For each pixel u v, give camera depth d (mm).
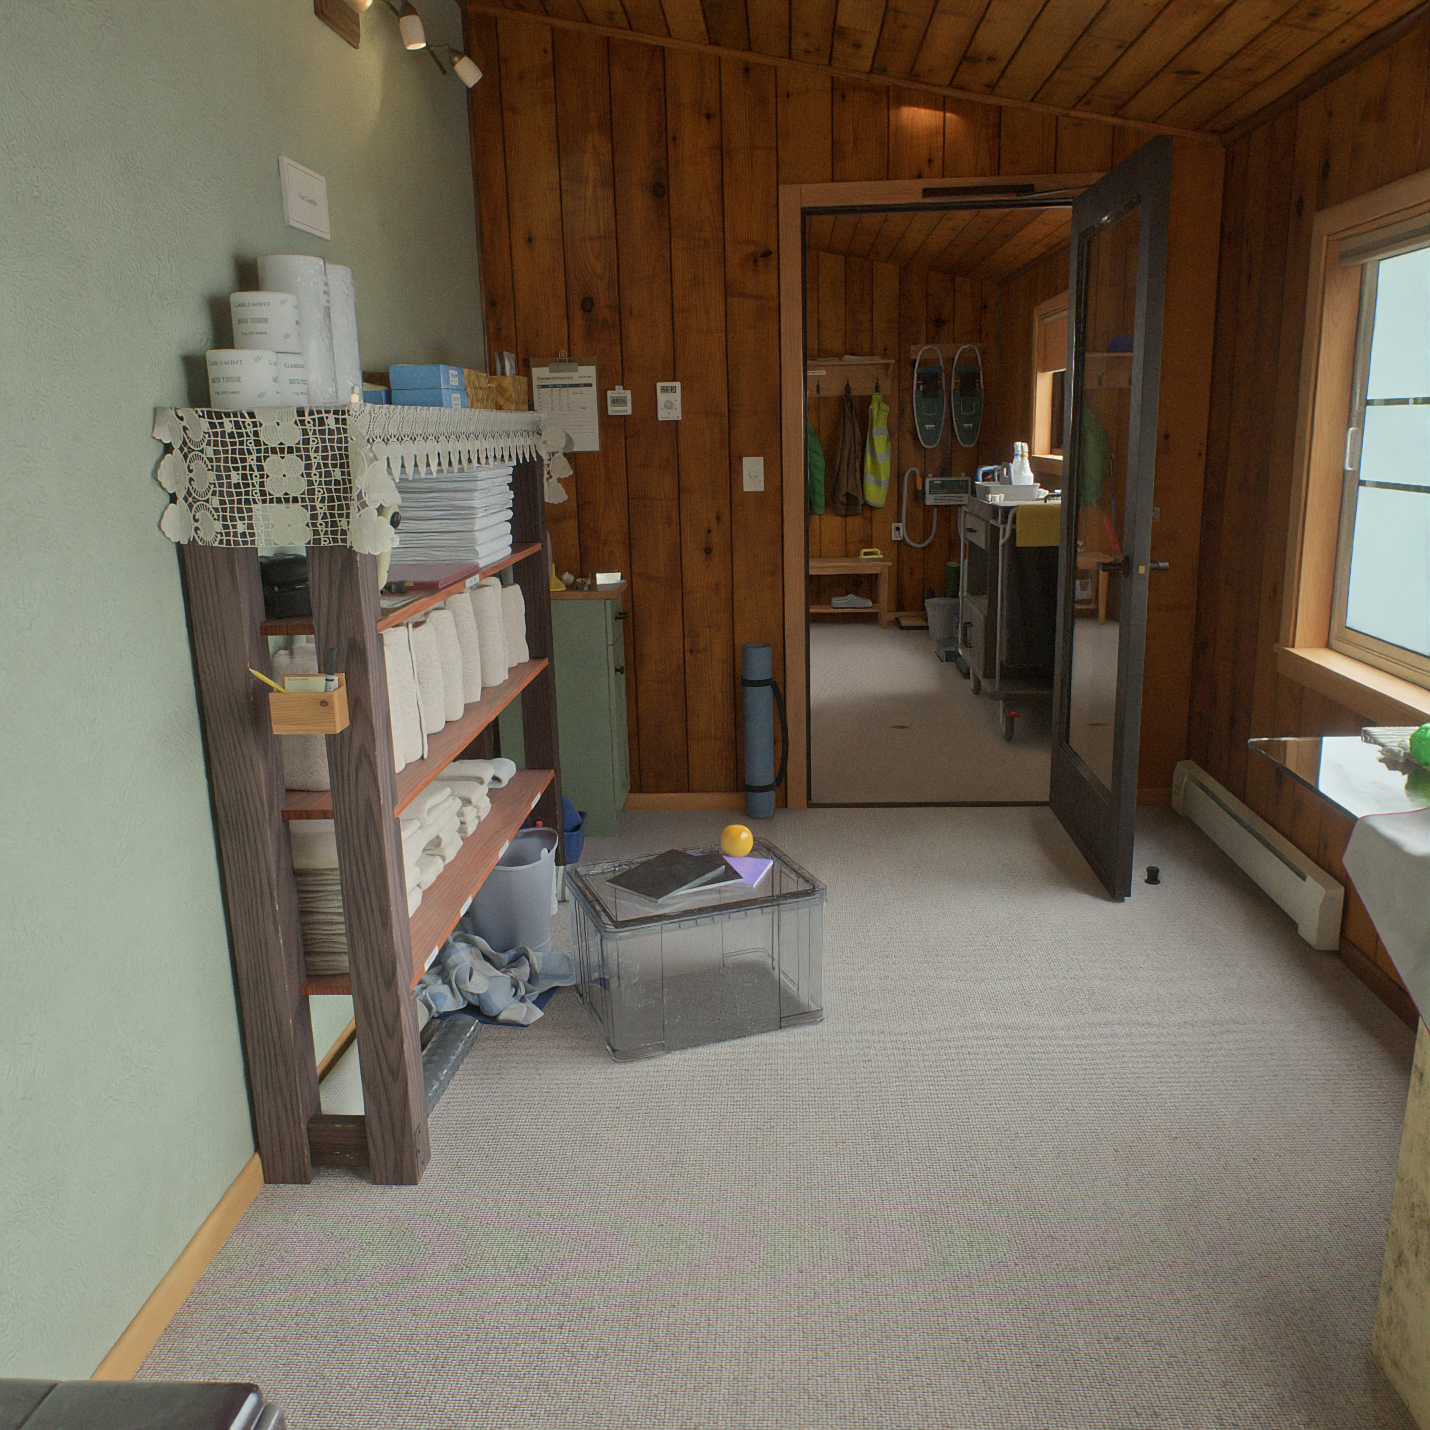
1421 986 1659
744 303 4051
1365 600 3197
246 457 1990
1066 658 4138
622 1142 2400
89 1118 1759
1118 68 3392
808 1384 1785
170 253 2022
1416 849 1700
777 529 4219
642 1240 2110
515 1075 2660
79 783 1745
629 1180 2279
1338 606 3341
